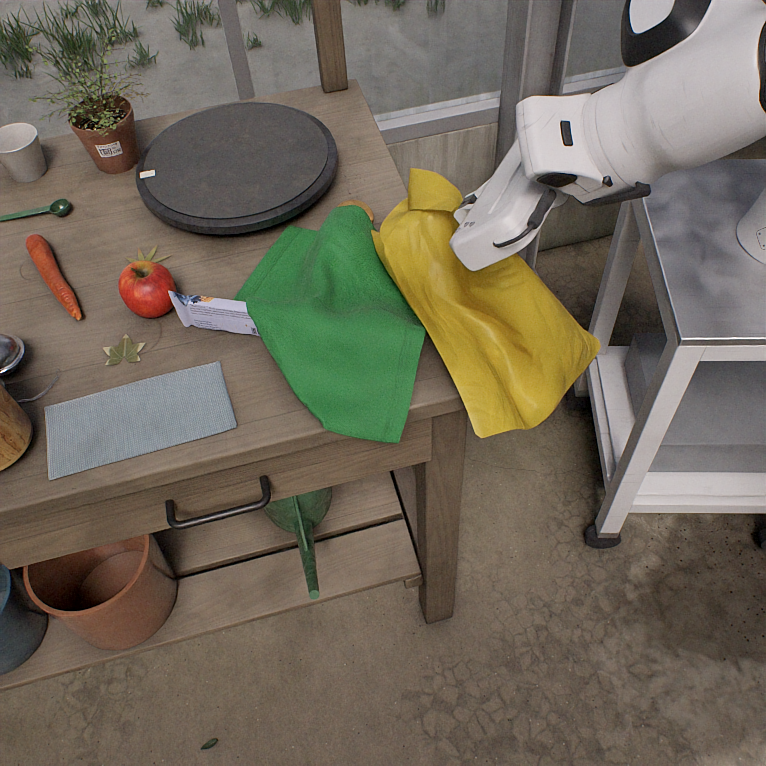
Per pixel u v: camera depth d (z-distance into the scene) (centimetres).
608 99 58.4
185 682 141.9
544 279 201.7
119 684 142.2
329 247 88.4
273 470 85.7
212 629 125.9
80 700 140.8
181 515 88.0
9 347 83.6
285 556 133.2
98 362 86.6
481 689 138.5
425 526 112.3
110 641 120.0
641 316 192.0
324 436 80.3
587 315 193.1
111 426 80.7
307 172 99.5
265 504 84.1
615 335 188.6
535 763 130.6
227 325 86.1
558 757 131.0
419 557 130.2
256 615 126.9
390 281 91.4
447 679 139.9
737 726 132.6
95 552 130.6
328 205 101.7
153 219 101.7
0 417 73.5
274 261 95.2
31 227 101.9
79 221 102.2
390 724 135.6
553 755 131.2
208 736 135.8
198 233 99.5
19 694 142.0
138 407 82.0
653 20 56.0
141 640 123.9
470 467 167.4
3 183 108.2
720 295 103.7
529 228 61.2
